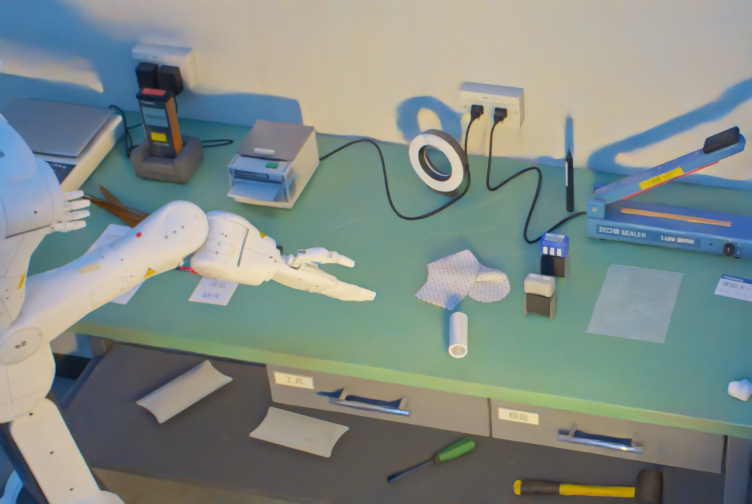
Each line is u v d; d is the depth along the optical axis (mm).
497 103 3032
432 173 3029
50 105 3187
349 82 3127
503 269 2870
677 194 3048
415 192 3057
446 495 3336
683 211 2921
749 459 2659
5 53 3283
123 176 3104
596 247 2920
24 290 2247
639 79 2966
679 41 2893
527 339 2720
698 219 2897
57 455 2641
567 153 2922
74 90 3305
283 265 2499
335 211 3010
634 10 2873
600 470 3391
